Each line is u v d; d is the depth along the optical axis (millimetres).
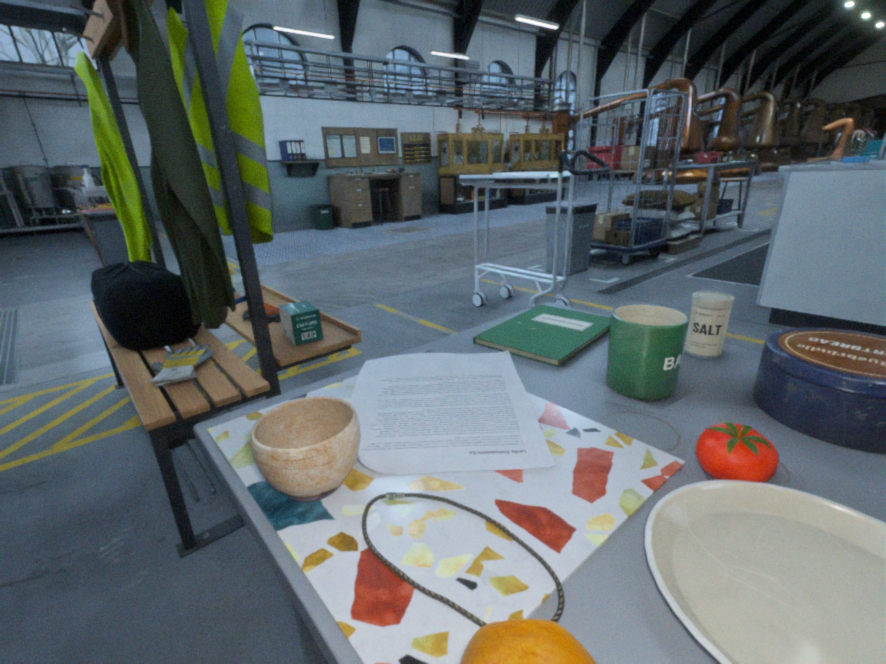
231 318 1663
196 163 1112
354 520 360
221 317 1285
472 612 284
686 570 306
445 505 372
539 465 412
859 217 2372
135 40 1050
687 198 4783
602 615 283
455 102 13781
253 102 1173
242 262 1183
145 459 1709
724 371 588
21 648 1056
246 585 1174
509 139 10452
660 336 489
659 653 261
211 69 1036
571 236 3947
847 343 483
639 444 440
